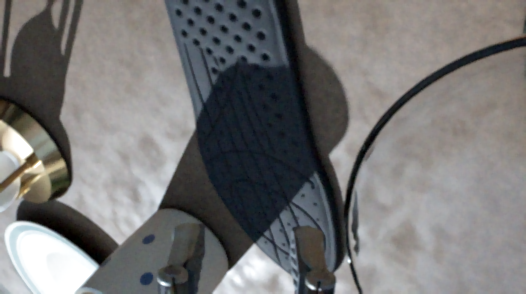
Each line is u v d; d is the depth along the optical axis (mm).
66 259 710
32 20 477
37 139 564
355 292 489
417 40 325
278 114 403
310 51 366
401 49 333
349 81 365
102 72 476
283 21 355
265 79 386
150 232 521
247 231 502
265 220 479
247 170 452
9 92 560
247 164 448
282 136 413
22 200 686
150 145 504
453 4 301
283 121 403
